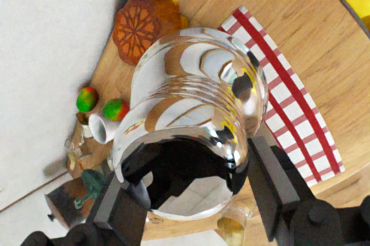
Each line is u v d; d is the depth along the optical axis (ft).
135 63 1.248
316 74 0.873
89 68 1.741
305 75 0.908
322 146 0.961
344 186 3.210
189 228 1.901
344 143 0.887
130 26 1.165
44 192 3.186
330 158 0.949
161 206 0.170
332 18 0.719
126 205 0.186
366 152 0.813
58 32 1.087
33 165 2.301
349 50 0.727
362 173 2.901
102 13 1.266
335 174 0.953
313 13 0.766
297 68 0.919
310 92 0.922
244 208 1.252
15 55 0.898
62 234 2.926
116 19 1.204
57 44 1.170
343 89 0.812
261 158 0.194
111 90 1.761
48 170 2.929
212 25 1.078
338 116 0.870
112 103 1.487
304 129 0.995
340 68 0.788
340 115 0.861
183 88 0.177
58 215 2.168
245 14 0.950
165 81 0.217
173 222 2.012
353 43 0.700
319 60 0.840
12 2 0.587
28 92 1.275
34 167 2.374
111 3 1.240
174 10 1.113
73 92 1.849
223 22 1.034
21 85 1.147
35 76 1.221
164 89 0.182
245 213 1.222
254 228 4.911
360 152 0.837
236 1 0.953
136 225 0.196
